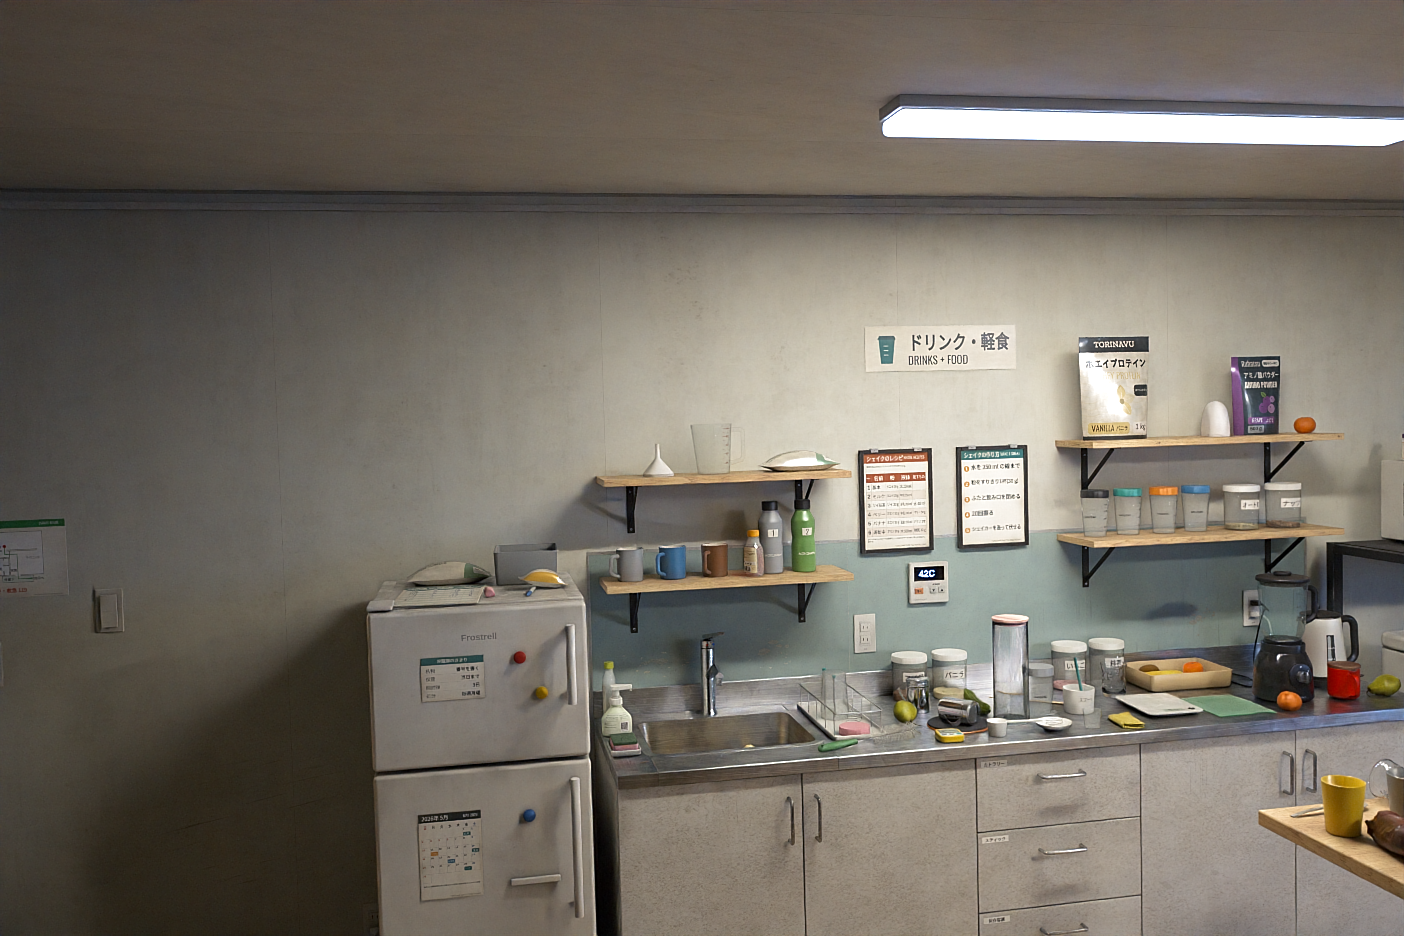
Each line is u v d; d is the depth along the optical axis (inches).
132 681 131.60
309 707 135.37
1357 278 159.30
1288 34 85.01
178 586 132.13
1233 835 132.87
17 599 129.01
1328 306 158.63
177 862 133.28
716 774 120.58
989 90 98.05
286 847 135.50
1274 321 157.16
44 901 130.76
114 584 130.84
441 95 95.02
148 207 129.51
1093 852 129.62
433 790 114.20
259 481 133.34
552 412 139.33
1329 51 89.52
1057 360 151.40
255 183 127.98
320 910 136.51
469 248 136.75
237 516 133.04
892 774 124.75
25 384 128.30
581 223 139.10
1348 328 159.35
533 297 138.37
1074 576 153.07
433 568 129.11
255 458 133.16
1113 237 152.21
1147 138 106.73
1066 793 128.71
